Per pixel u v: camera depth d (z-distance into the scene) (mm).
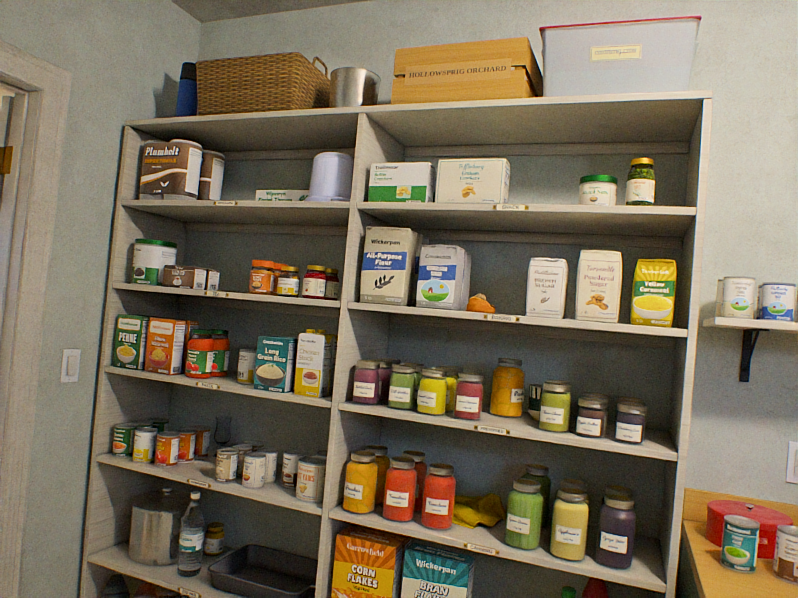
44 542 1954
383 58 2155
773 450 1637
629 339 1776
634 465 1768
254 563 2129
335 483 1763
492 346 1946
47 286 1889
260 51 2356
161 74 2295
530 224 1768
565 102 1548
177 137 2213
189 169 2075
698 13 1775
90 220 2044
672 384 1737
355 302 1743
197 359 1982
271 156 2282
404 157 2090
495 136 1879
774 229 1669
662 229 1651
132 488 2245
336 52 2228
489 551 1554
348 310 1762
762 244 1678
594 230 1770
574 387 1845
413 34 2117
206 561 2118
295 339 1878
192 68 2193
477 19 2032
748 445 1661
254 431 2259
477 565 1920
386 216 1857
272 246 2279
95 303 2089
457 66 1699
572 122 1687
